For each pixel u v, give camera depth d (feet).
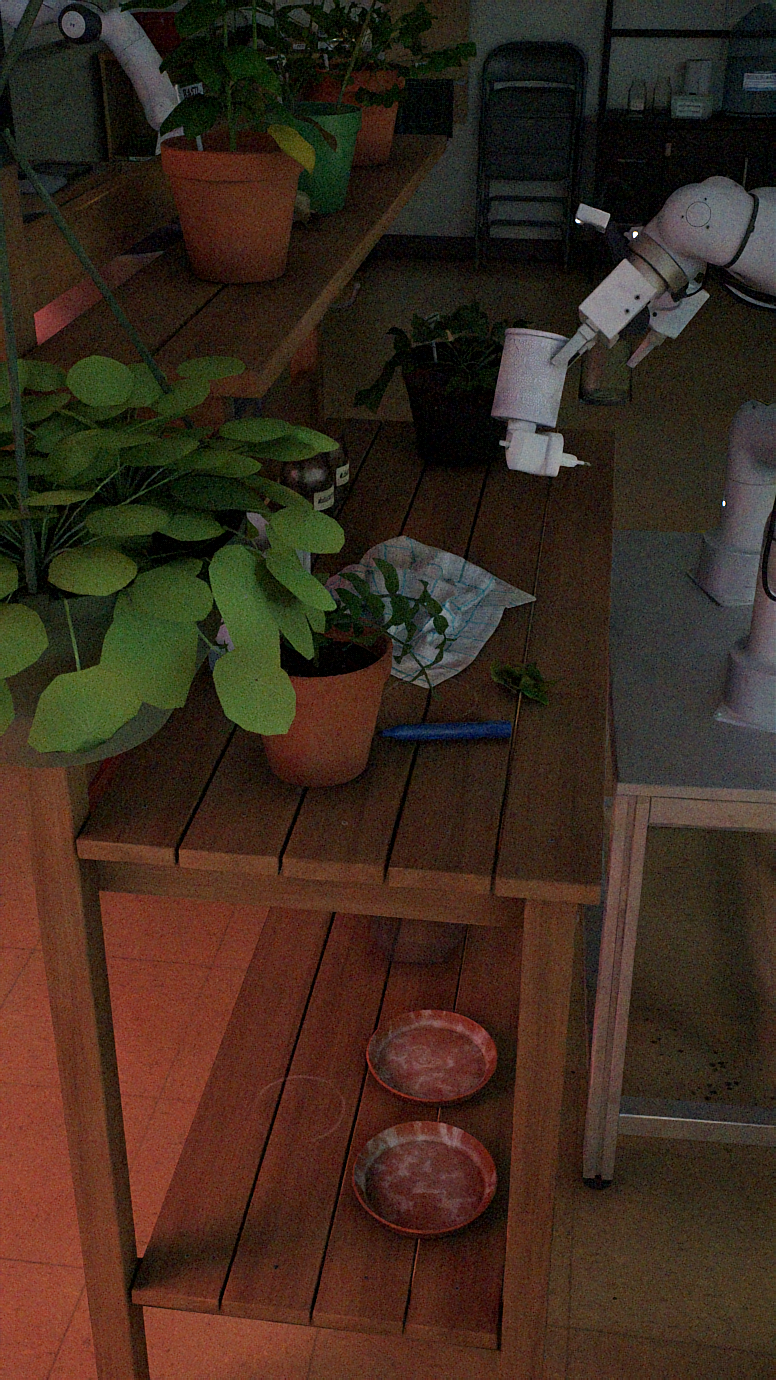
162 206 4.742
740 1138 6.401
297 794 4.387
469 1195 5.421
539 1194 4.582
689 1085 7.205
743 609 7.003
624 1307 6.079
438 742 4.662
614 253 5.364
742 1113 6.418
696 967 7.998
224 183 4.041
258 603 2.775
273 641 2.803
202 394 2.991
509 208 23.323
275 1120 5.775
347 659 4.427
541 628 5.398
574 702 4.900
